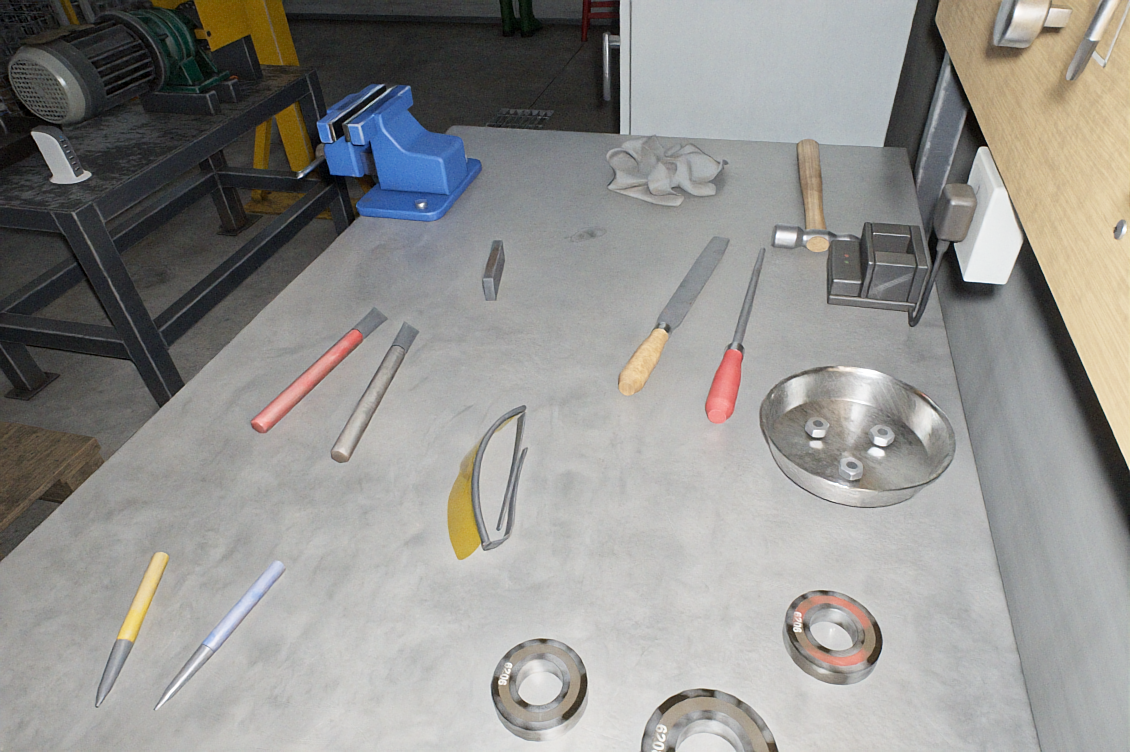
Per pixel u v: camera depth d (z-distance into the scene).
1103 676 0.668
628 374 0.687
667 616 0.515
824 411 0.653
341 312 0.837
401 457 0.650
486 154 1.176
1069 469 0.784
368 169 1.057
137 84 1.901
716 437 0.651
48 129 1.683
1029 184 0.492
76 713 0.481
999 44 0.419
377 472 0.637
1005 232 0.579
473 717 0.466
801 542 0.559
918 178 1.028
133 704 0.484
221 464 0.654
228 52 2.262
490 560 0.559
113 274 1.747
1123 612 0.649
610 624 0.512
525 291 0.854
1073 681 0.720
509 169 1.126
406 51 4.730
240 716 0.474
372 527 0.590
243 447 0.670
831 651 0.472
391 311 0.834
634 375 0.687
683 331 0.778
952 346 1.283
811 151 1.065
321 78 4.362
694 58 1.211
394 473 0.635
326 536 0.585
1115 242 0.364
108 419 2.024
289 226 2.370
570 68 4.297
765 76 1.201
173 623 0.530
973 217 0.606
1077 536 0.748
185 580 0.558
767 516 0.580
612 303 0.826
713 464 0.626
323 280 0.894
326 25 5.345
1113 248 0.365
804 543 0.558
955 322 1.284
